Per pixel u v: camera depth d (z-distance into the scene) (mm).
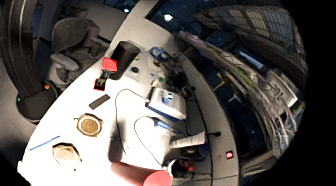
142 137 302
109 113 317
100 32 2419
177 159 221
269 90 68
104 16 2076
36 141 90
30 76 391
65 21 432
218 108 370
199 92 559
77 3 1684
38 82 503
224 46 902
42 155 70
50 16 826
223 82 378
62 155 108
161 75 757
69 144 156
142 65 745
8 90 323
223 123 294
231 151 156
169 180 60
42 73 865
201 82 590
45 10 704
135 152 238
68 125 200
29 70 362
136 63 717
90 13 1986
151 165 211
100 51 2071
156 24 1021
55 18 917
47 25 938
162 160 243
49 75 933
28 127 349
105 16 2077
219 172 110
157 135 338
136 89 500
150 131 340
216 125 321
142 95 488
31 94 464
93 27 1188
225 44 893
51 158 83
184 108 437
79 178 76
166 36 1074
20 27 128
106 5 1831
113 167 124
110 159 182
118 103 374
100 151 191
